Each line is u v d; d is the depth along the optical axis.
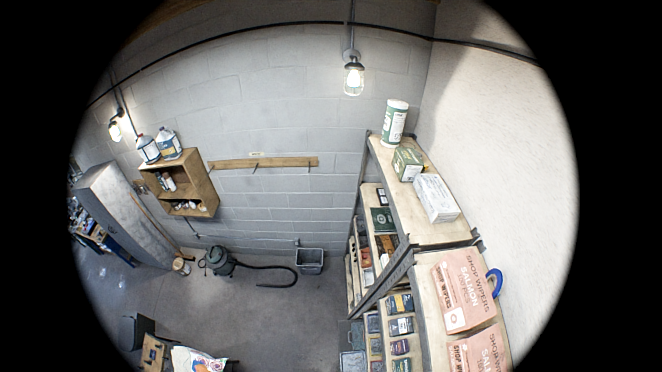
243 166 1.397
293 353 1.612
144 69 0.709
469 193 0.682
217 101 1.018
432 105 0.918
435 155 0.960
